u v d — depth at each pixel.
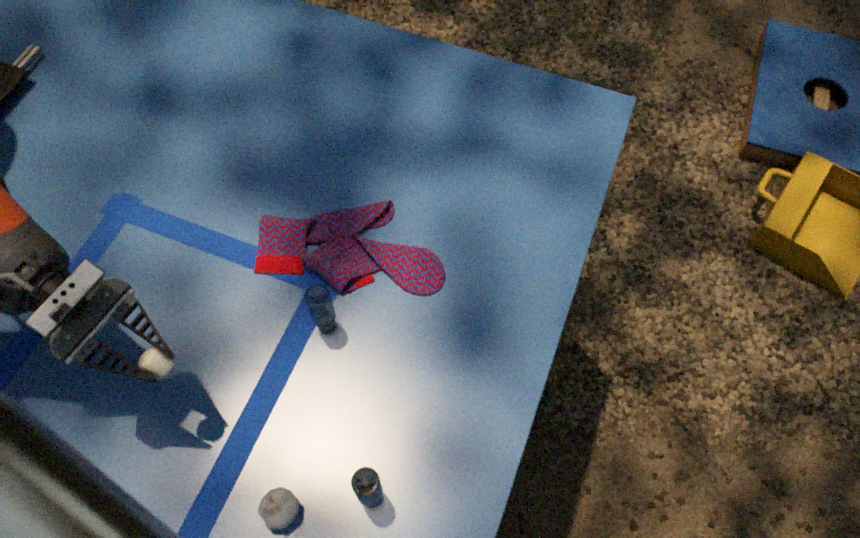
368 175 1.140
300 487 0.899
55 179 1.129
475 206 1.113
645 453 1.824
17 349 0.987
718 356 1.962
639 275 2.085
